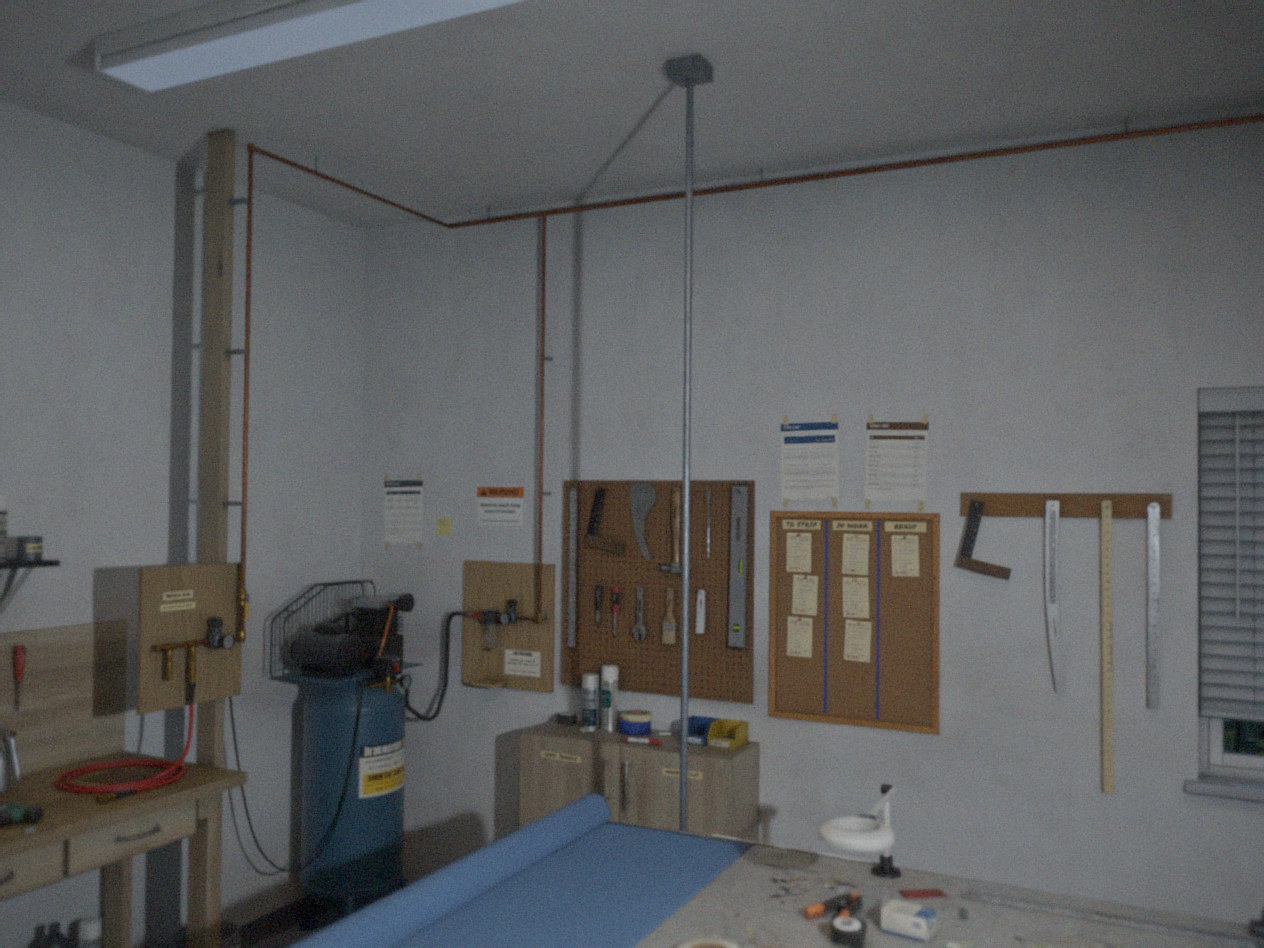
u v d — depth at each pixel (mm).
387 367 4624
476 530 4388
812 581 3716
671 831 2788
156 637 3163
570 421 4195
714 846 2671
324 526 4464
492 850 2420
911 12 2573
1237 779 3181
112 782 3163
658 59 2863
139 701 3113
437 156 3694
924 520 3546
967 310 3510
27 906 3282
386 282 4638
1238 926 2200
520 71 2953
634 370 4070
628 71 2945
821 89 3059
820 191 3750
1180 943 2112
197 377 3869
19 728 3239
